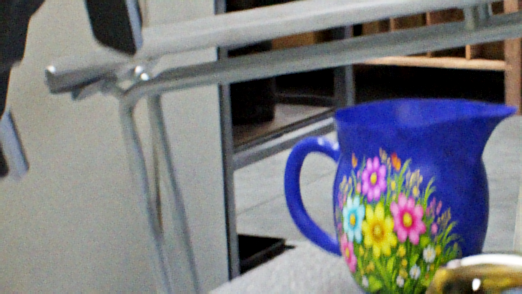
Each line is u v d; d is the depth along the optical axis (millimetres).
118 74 2241
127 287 2628
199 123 2790
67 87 2197
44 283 2411
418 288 896
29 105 2342
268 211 4795
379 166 879
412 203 874
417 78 7344
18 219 2338
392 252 884
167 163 2343
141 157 2234
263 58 2271
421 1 1984
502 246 4329
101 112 2519
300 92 7048
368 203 881
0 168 555
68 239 2461
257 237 3457
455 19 6479
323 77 7479
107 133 2539
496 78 7166
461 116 874
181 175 2747
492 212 4723
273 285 970
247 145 3086
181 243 2370
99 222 2537
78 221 2483
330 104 3451
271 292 955
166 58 2673
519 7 6230
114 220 2577
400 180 874
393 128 867
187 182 2768
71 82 2215
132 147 2225
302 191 5059
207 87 2806
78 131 2464
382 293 904
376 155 877
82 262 2501
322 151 937
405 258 884
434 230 880
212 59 2815
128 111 2215
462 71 7233
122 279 2612
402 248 882
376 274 896
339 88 3408
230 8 3222
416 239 880
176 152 2726
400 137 869
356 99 6825
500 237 4427
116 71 2340
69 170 2450
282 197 4979
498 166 5379
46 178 2396
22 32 520
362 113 946
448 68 7260
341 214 899
